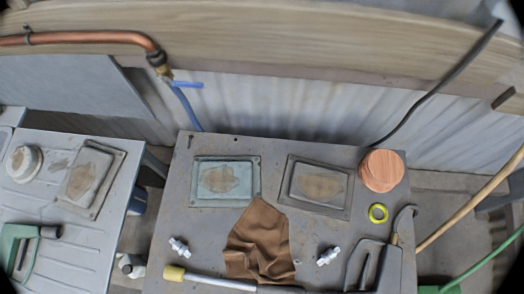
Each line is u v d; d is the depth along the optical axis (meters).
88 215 0.600
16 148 0.649
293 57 0.437
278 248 0.620
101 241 0.585
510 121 0.731
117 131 1.184
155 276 0.606
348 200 0.672
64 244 0.578
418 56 0.396
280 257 0.624
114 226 0.601
